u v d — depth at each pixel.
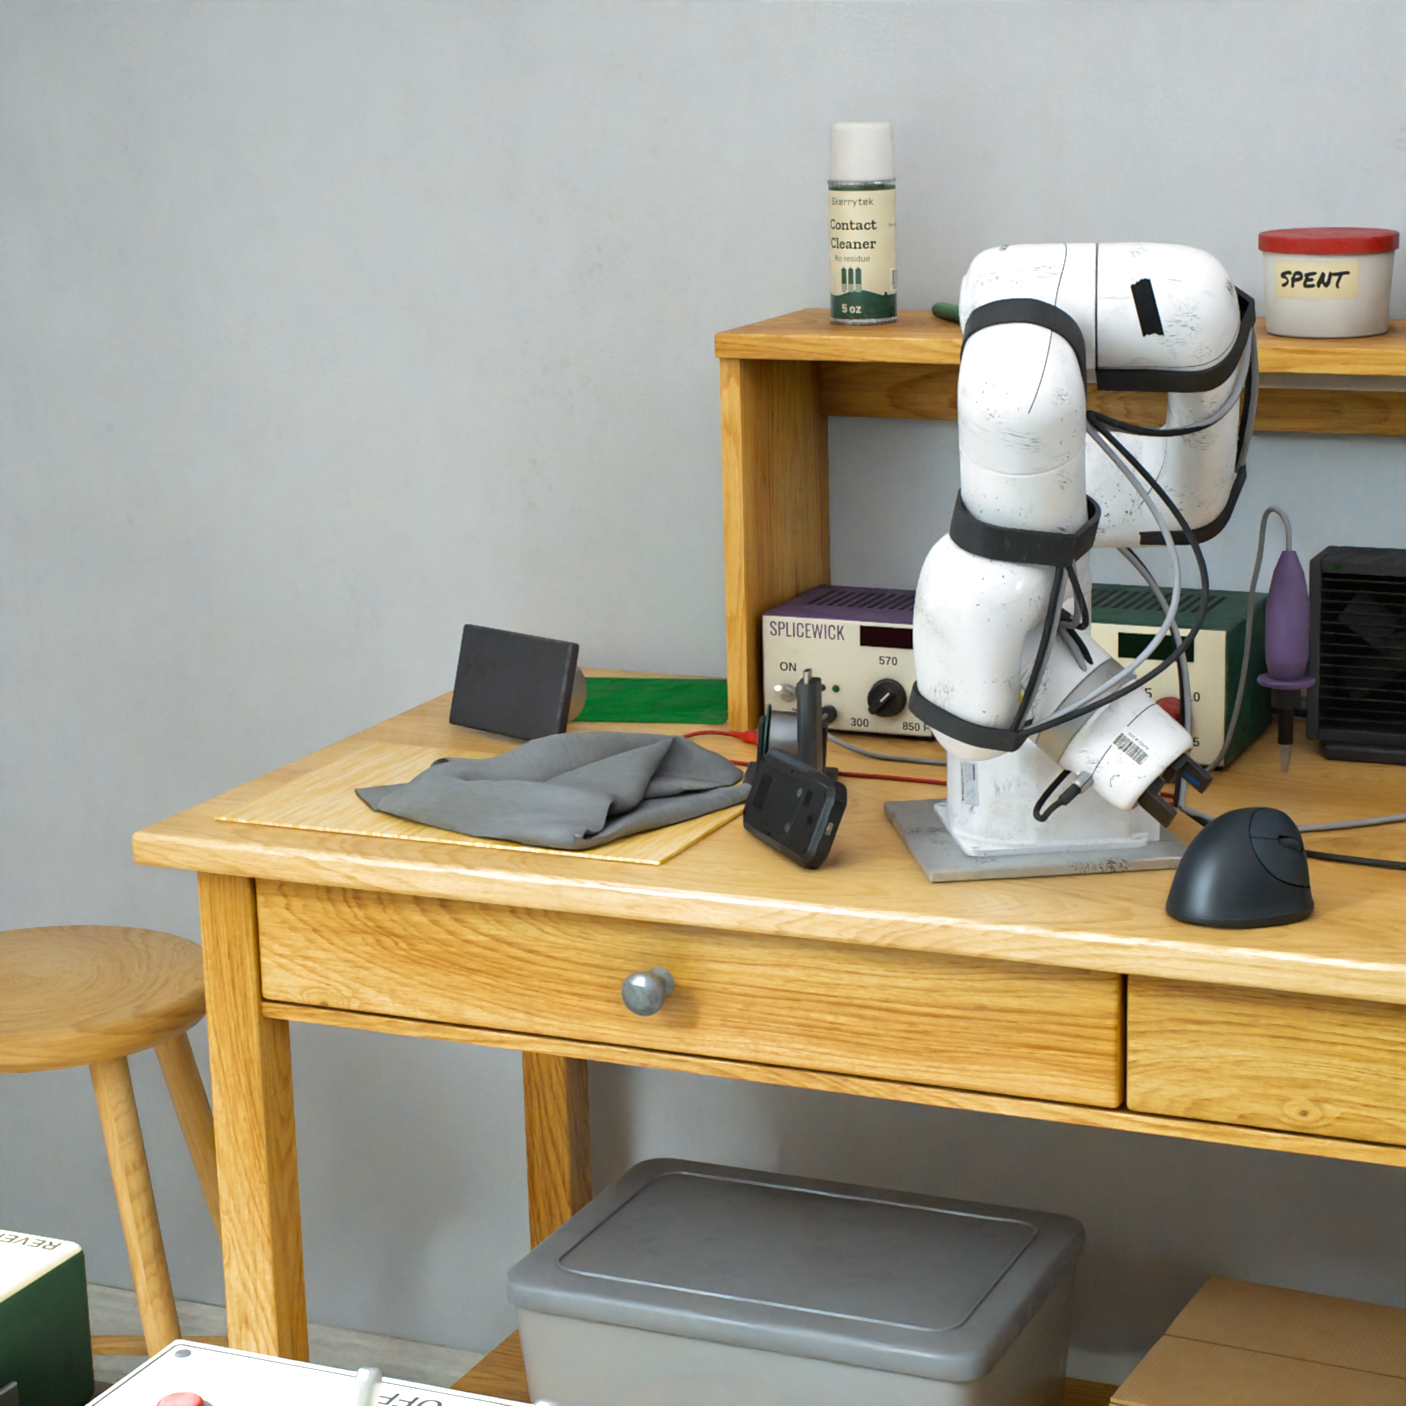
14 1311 1.047
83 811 3.036
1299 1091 1.938
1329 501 2.445
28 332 2.934
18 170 2.897
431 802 2.196
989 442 1.845
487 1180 2.933
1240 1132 1.964
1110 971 1.934
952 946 1.974
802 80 2.550
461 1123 2.931
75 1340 1.082
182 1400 1.015
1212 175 2.425
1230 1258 2.629
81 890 3.059
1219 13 2.394
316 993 2.240
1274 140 2.399
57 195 2.885
